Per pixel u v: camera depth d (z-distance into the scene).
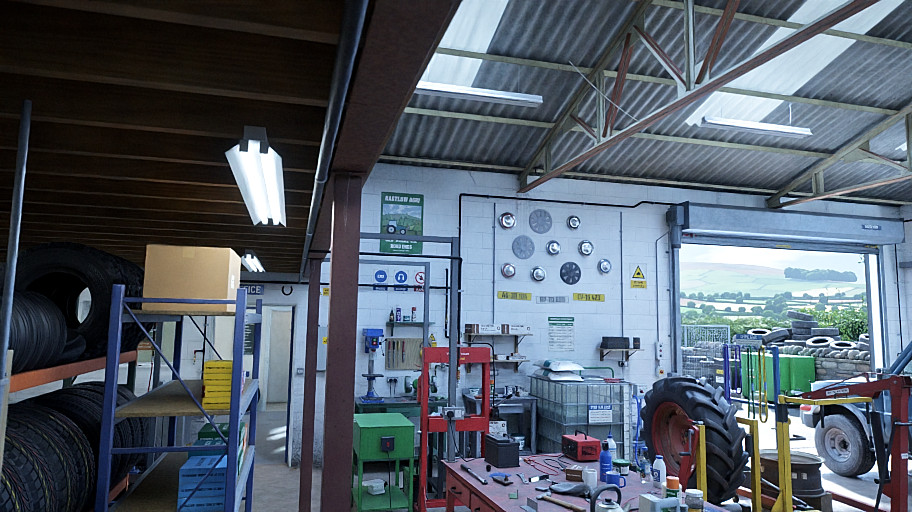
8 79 1.824
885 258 10.600
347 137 1.824
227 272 2.665
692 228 9.143
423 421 5.836
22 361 2.212
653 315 9.275
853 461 7.522
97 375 7.219
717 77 4.761
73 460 2.443
